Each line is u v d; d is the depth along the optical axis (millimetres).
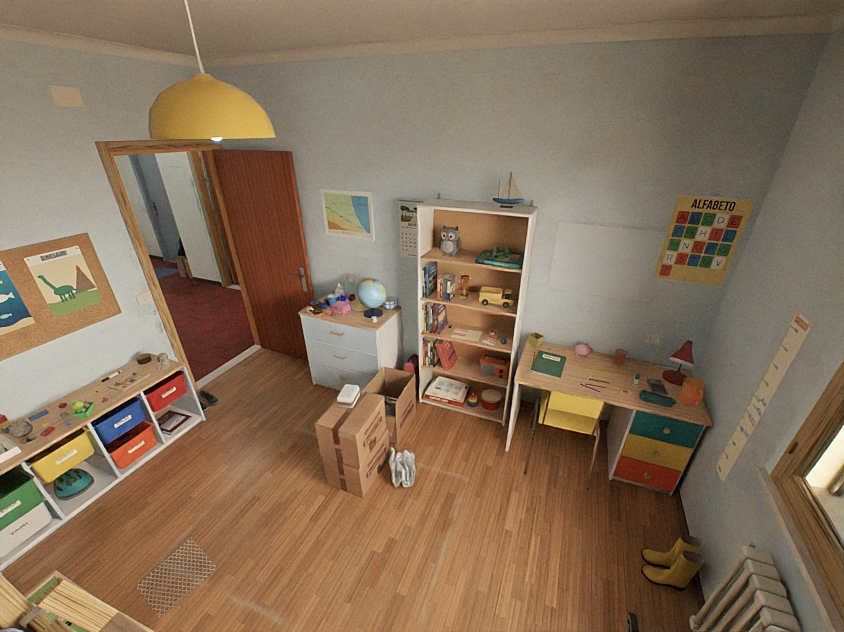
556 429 3114
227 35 2247
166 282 5990
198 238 5570
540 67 2204
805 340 1528
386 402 3210
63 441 2487
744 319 2070
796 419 1492
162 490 2547
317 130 2913
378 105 2654
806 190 1705
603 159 2294
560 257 2656
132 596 1957
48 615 1455
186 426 3037
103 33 2162
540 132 2356
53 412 2376
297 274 3495
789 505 1438
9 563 2081
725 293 2368
